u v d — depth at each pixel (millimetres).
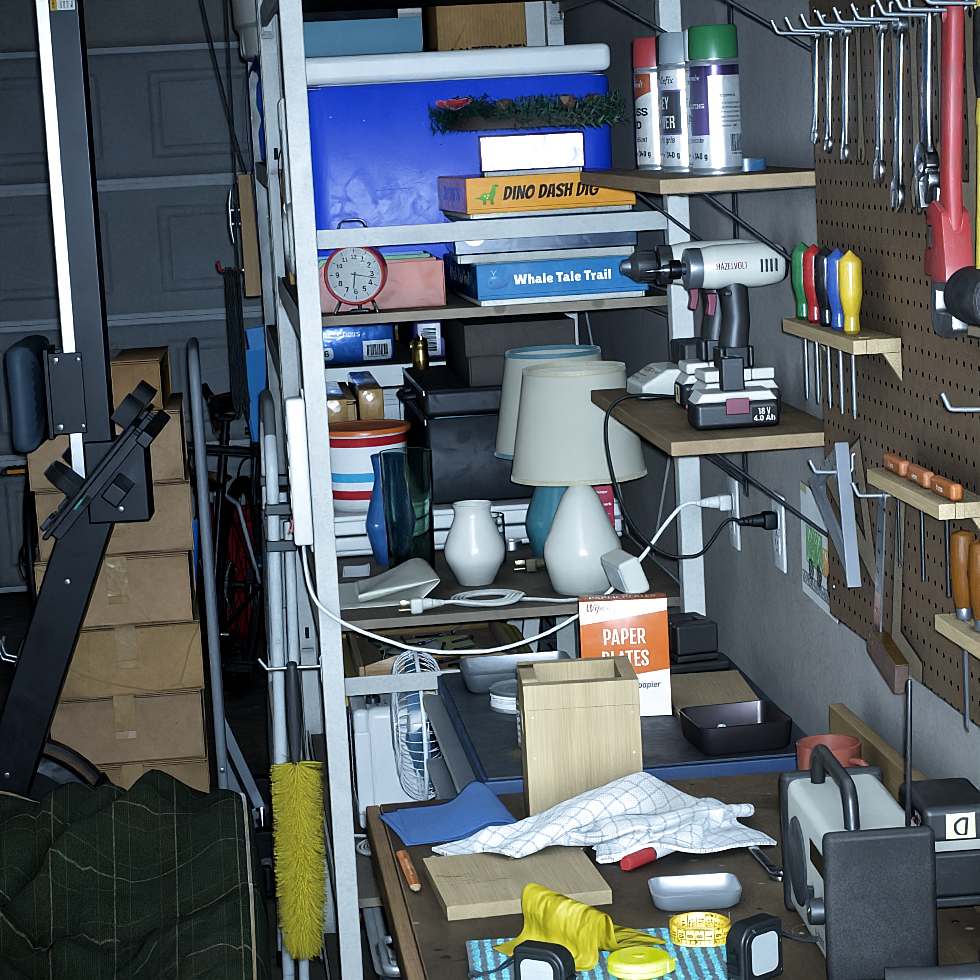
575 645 5409
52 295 9928
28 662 5298
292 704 4027
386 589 4197
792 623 3677
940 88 2605
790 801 2673
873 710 3242
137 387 5360
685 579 4065
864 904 2464
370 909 4473
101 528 5262
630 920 2714
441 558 4628
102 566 5793
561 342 4744
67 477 5209
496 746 3442
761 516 3697
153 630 5841
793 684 3699
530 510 4533
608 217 3974
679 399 3617
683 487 4043
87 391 5226
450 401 4727
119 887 5066
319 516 3981
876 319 2921
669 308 4022
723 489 4117
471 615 4109
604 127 4502
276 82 5138
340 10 5086
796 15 3397
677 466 4048
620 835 2923
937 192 2530
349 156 4446
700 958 2569
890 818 2520
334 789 4046
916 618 2839
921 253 2718
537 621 5412
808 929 2616
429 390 4730
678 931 2606
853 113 2960
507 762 3353
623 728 3027
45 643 5293
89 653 5829
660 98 3641
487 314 4043
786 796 2690
